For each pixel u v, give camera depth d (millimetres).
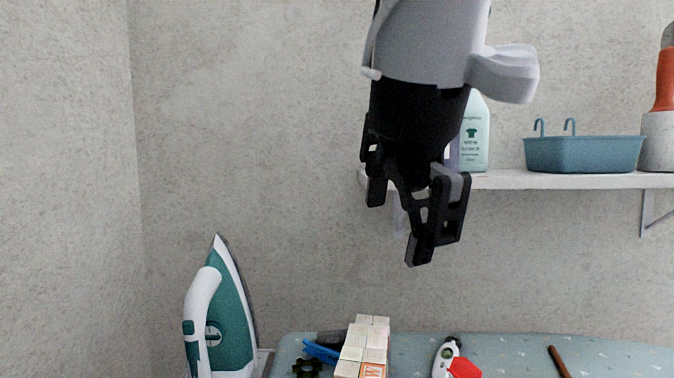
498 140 687
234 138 693
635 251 709
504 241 710
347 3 661
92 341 569
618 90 673
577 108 678
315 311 732
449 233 246
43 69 477
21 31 443
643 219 697
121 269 648
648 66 667
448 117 228
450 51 201
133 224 687
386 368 443
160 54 676
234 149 696
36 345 463
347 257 718
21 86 443
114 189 629
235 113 687
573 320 727
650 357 610
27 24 452
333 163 696
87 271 559
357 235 712
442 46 199
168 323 740
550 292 721
